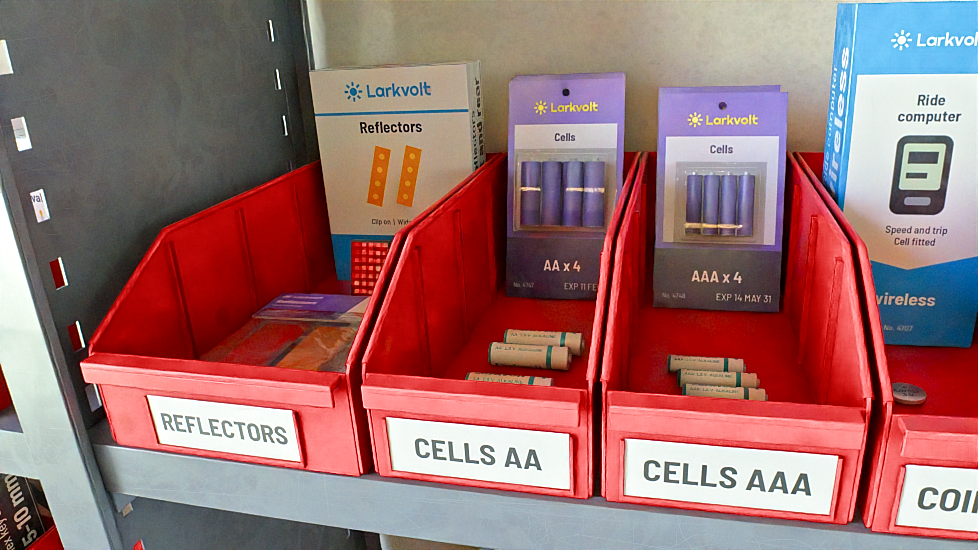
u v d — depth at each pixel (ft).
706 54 1.822
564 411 0.970
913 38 1.227
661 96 1.647
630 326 1.411
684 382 1.309
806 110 1.808
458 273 1.504
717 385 1.295
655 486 1.015
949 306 1.375
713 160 1.626
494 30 1.936
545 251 1.762
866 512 0.953
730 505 0.995
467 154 1.756
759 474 0.967
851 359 0.992
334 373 1.081
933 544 0.927
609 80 1.685
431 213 1.351
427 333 1.312
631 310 1.421
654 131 1.925
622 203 1.344
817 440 0.893
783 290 1.695
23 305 1.147
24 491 2.828
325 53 2.080
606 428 1.006
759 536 0.990
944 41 1.217
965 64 1.221
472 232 1.596
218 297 1.539
